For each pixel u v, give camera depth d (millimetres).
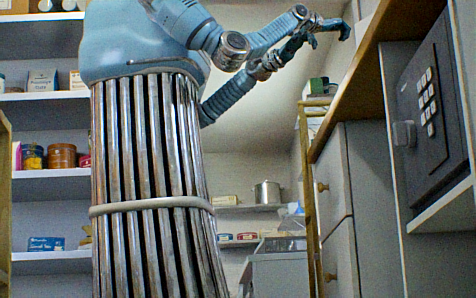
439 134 1432
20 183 3402
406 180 1671
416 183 1600
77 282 3643
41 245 3374
